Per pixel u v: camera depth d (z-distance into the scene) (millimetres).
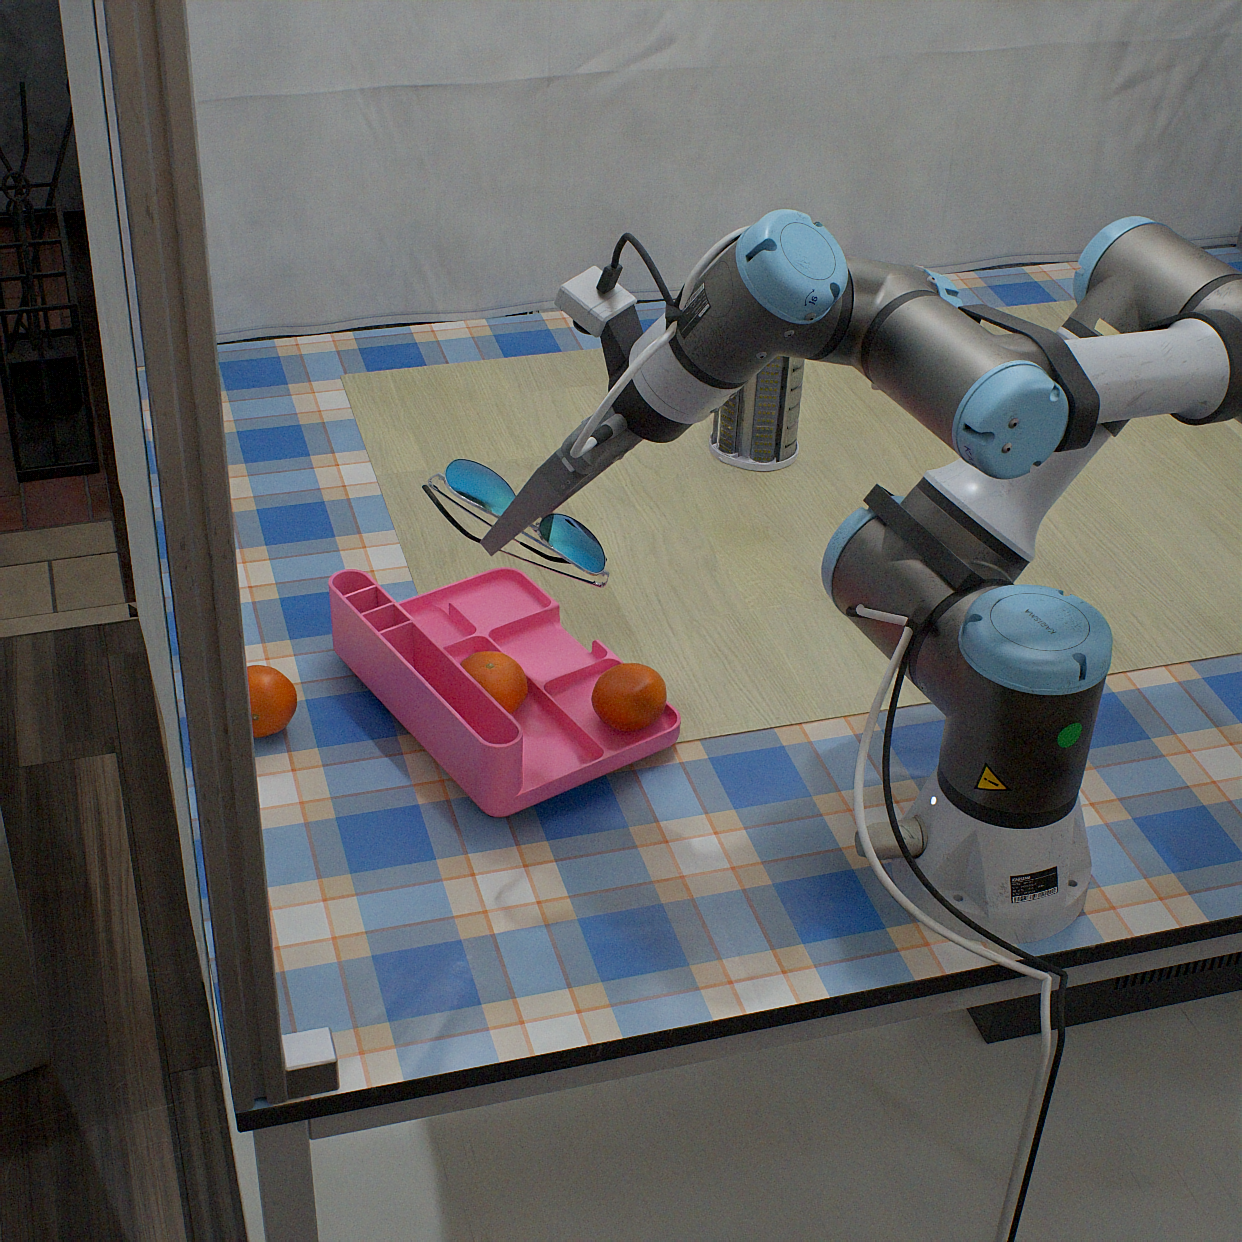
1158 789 1346
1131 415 1096
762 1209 1760
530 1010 1155
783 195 1919
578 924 1216
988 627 1141
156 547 898
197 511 862
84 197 1451
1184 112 1992
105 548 2984
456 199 1815
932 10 1848
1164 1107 1876
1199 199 2066
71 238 3896
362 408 1738
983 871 1196
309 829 1279
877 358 1084
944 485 1224
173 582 873
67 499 3094
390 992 1163
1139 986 1951
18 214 2939
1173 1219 1767
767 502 1633
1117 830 1309
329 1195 1754
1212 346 1103
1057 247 2045
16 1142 2067
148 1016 2222
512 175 1819
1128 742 1388
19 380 3228
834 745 1372
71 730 2638
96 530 3024
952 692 1171
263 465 1653
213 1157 2062
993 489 1217
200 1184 2033
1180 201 2058
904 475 1678
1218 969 1974
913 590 1209
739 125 1856
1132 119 1976
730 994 1172
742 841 1286
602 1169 1791
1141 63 1942
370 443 1688
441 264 1851
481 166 1802
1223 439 1753
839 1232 1743
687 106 1831
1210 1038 1952
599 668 1401
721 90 1830
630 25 1773
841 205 1938
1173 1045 1942
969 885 1214
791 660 1451
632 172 1859
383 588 1510
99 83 758
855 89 1869
